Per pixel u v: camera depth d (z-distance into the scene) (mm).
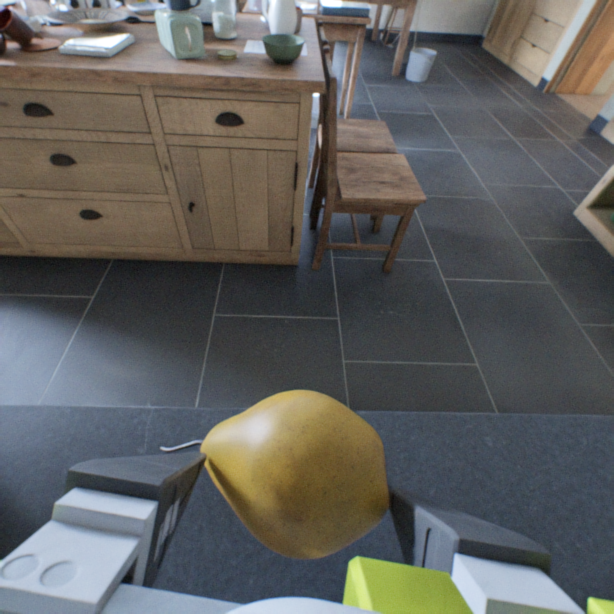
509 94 3795
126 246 1645
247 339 1491
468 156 2749
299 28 1446
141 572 84
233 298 1641
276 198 1432
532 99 3723
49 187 1389
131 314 1549
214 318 1557
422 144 2853
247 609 56
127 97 1124
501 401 1358
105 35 1201
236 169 1328
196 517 302
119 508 82
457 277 1814
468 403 1345
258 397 1318
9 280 1647
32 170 1330
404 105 3420
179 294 1641
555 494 329
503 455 351
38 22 1250
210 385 1341
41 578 64
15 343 1421
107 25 1284
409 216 1523
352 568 70
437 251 1947
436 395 1361
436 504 122
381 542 297
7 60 1046
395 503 133
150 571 91
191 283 1692
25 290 1611
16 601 61
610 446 362
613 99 3060
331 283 1739
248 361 1419
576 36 3478
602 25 3410
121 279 1687
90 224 1539
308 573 281
